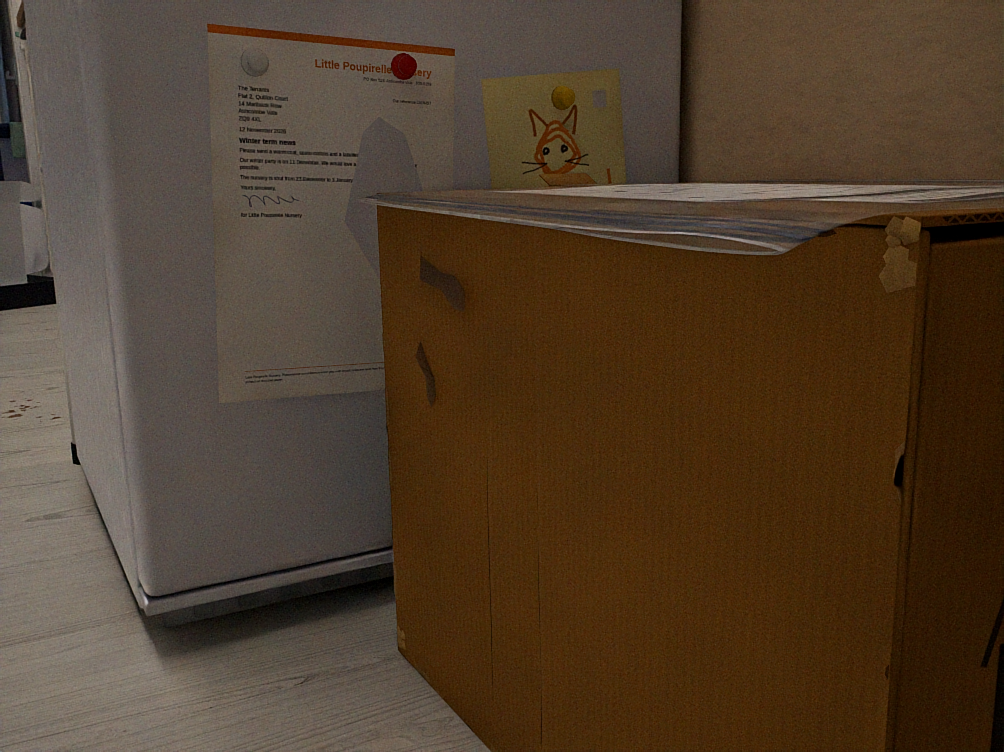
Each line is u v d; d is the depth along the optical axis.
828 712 0.389
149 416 0.780
